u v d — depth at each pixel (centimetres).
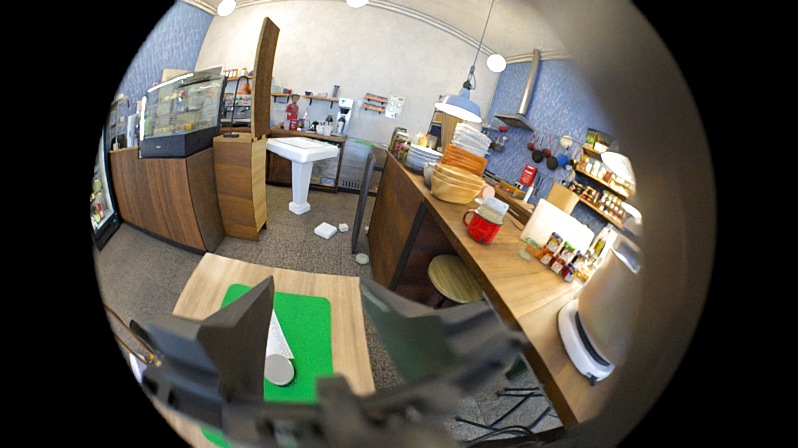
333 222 210.2
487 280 39.9
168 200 57.0
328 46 192.0
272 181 238.5
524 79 215.8
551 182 189.5
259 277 42.7
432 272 77.2
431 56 238.9
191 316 19.2
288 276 48.2
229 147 90.6
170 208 60.3
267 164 222.8
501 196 216.1
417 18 188.6
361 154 264.0
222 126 165.2
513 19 117.4
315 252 158.1
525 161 232.9
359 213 153.4
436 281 72.7
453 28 202.4
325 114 256.6
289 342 31.0
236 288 35.1
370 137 298.3
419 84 265.5
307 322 37.9
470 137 98.7
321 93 226.5
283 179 237.1
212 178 92.8
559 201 85.8
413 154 116.3
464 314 5.7
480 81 278.4
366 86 249.0
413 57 235.5
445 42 225.4
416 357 6.4
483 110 313.6
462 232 58.2
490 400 71.0
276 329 32.2
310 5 130.0
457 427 53.8
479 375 5.3
